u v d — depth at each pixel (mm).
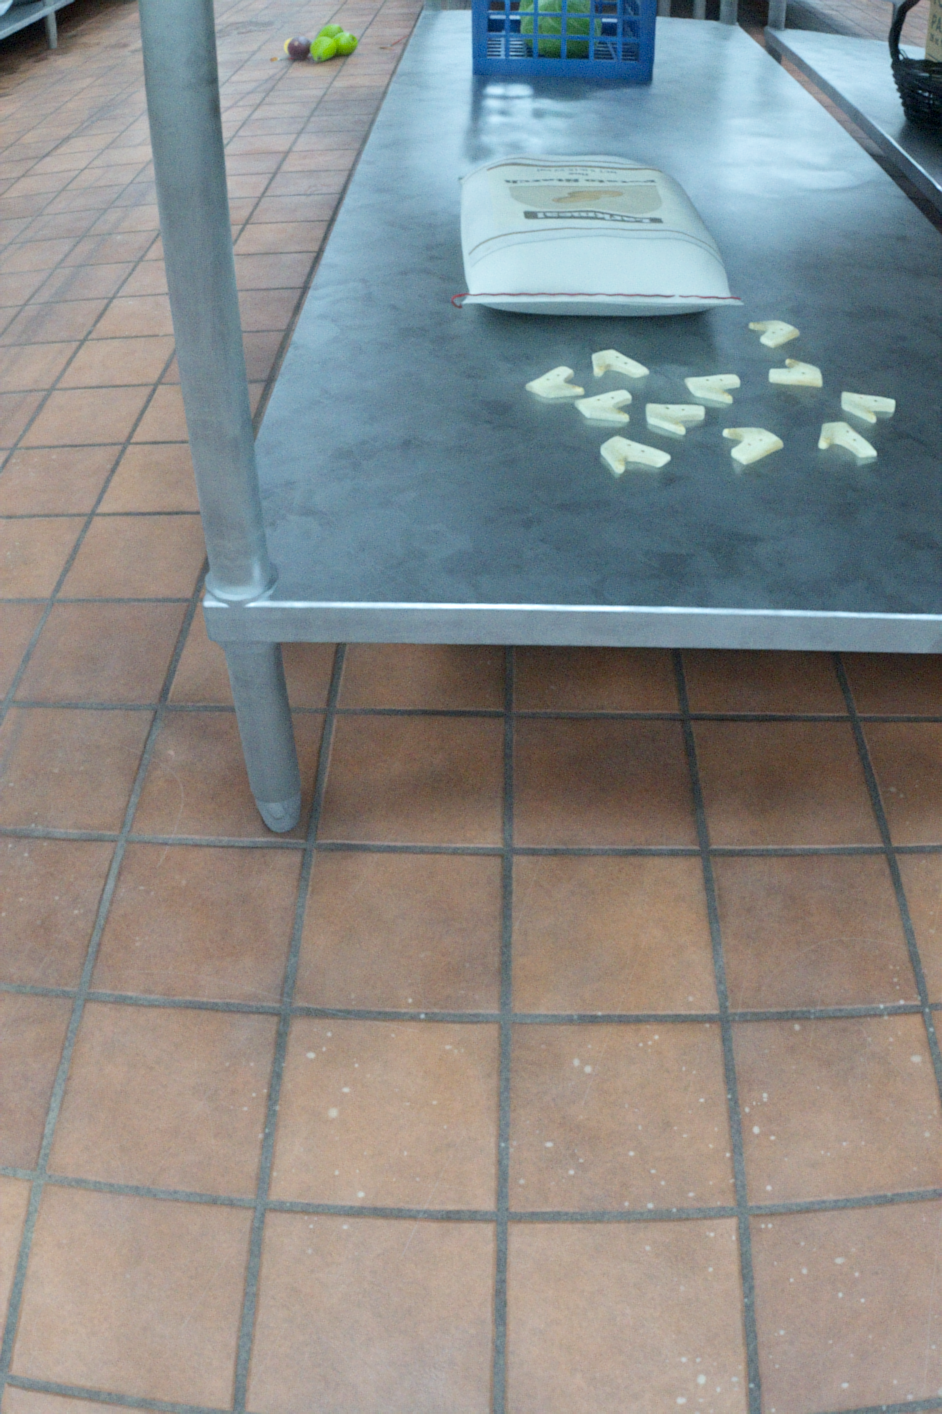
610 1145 756
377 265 1226
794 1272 676
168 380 1561
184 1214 713
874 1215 702
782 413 982
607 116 1717
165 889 922
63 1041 812
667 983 855
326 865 942
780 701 1079
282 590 800
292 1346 644
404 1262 692
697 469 912
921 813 973
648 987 853
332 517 864
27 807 985
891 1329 636
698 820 974
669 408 971
